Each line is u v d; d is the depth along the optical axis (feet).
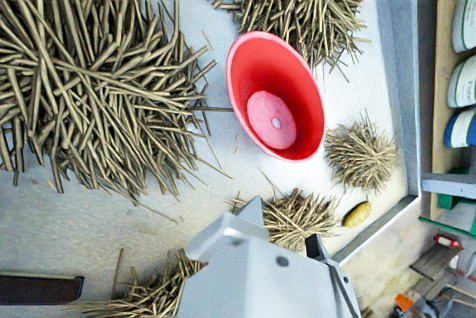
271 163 0.831
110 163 0.486
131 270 0.687
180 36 0.498
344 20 0.658
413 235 7.206
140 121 0.497
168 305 0.742
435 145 4.277
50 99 0.384
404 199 1.619
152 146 0.564
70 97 0.395
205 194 0.739
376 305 8.562
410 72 0.930
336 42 0.709
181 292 0.734
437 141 4.247
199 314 0.177
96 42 0.391
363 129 0.959
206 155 0.682
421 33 3.210
